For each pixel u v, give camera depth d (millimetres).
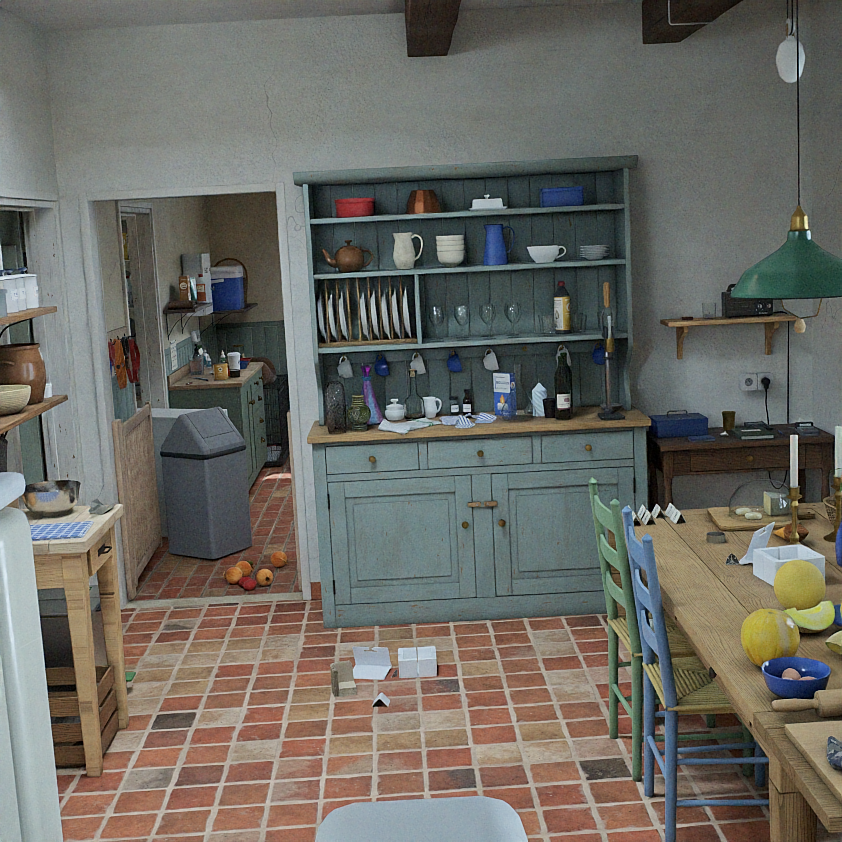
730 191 6049
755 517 4292
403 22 5903
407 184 5978
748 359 6174
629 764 4219
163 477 7259
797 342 6167
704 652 3136
